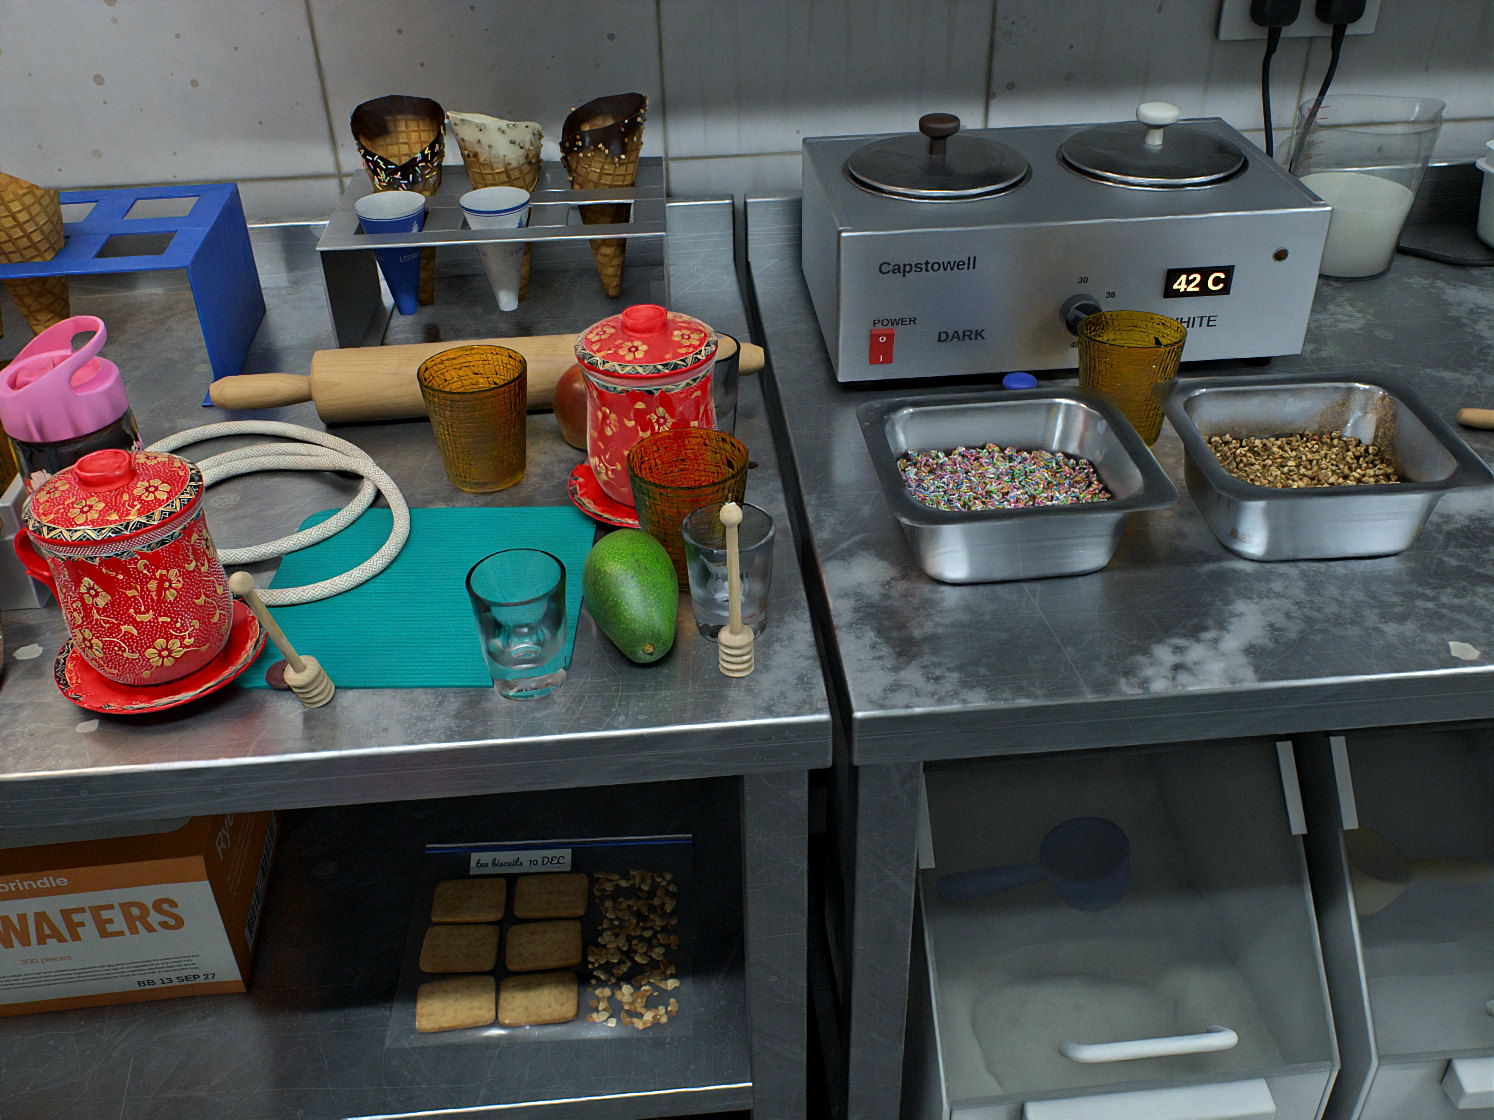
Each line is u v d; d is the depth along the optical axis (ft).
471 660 2.695
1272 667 2.636
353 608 2.846
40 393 2.560
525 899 3.762
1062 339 3.530
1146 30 4.169
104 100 4.025
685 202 4.232
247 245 3.953
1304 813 3.668
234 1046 3.428
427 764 2.524
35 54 3.940
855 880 2.939
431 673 2.665
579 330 3.951
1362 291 4.054
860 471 3.269
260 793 2.529
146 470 2.492
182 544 2.479
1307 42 4.231
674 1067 3.350
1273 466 3.072
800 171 4.319
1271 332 3.570
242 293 3.862
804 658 2.690
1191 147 3.657
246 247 3.940
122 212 3.713
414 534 3.072
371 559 2.931
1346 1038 3.497
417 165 3.712
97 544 2.370
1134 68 4.229
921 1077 3.562
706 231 4.284
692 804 4.090
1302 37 4.221
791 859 2.881
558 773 2.564
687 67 4.114
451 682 2.641
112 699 2.562
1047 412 3.115
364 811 4.096
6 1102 3.311
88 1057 3.411
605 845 3.955
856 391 3.605
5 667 2.722
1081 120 4.305
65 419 2.598
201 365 3.818
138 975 3.486
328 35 3.978
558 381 3.312
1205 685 2.596
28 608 2.881
